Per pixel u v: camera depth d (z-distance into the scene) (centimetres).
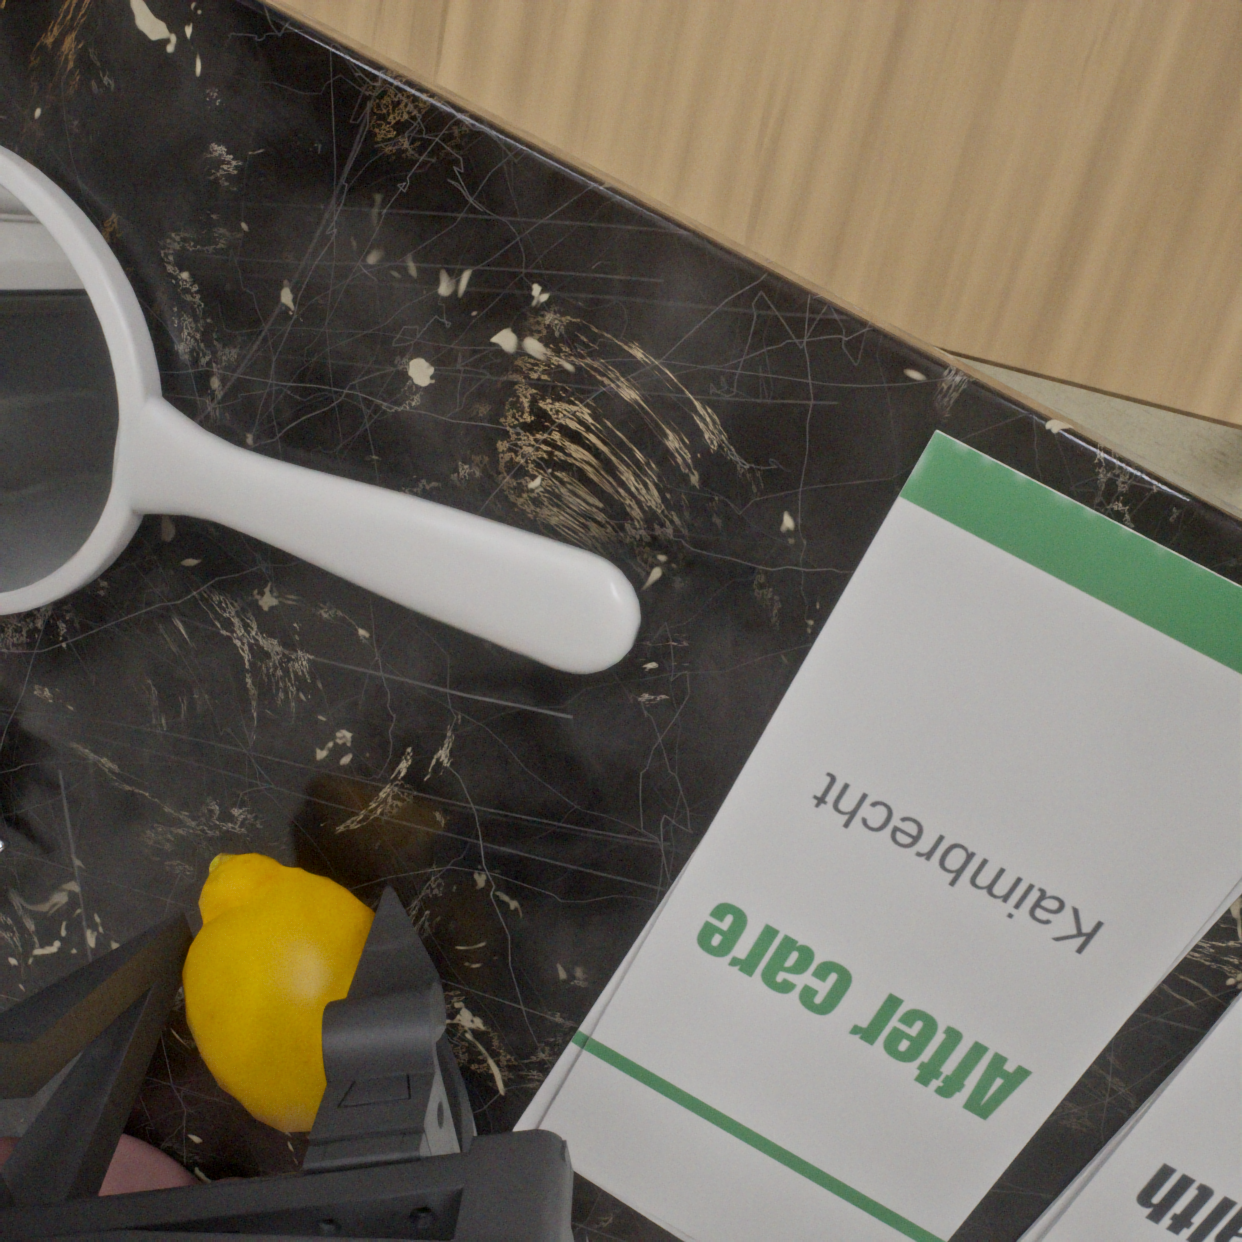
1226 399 32.9
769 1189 27.6
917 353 21.6
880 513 22.6
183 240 24.5
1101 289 32.8
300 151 23.3
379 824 27.7
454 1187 17.1
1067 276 32.9
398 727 26.7
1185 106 31.0
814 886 25.0
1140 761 22.5
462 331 23.6
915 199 33.3
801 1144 27.0
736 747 24.8
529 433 23.9
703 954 26.1
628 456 23.5
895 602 22.7
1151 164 31.6
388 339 24.0
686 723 24.9
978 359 34.2
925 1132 26.1
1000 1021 24.8
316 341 24.4
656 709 25.0
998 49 31.7
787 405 22.4
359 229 23.5
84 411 25.1
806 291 21.9
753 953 25.8
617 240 22.3
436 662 26.0
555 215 22.5
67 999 23.0
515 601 23.8
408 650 26.1
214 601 26.9
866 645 23.1
